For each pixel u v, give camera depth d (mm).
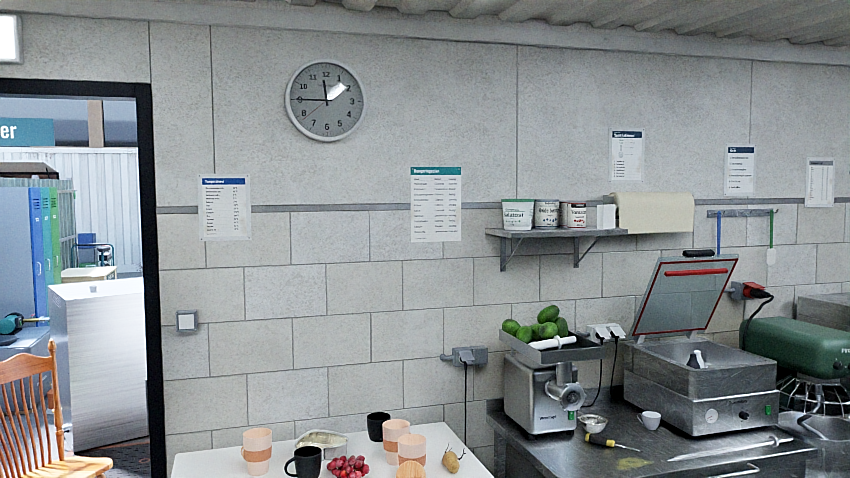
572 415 2398
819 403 2603
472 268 2618
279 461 2186
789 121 3041
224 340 2350
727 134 2941
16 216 5726
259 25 2267
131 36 2186
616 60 2743
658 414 2495
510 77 2605
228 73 2286
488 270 2639
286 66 2343
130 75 2193
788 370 2815
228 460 2196
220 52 2273
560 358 2226
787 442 2349
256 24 2264
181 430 2328
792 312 3132
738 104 2947
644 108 2801
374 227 2484
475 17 2513
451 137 2550
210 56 2266
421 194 2527
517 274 2680
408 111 2490
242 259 2347
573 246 2748
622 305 2842
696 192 2914
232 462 2180
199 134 2273
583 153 2729
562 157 2701
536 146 2662
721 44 2844
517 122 2631
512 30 2547
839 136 3138
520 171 2649
